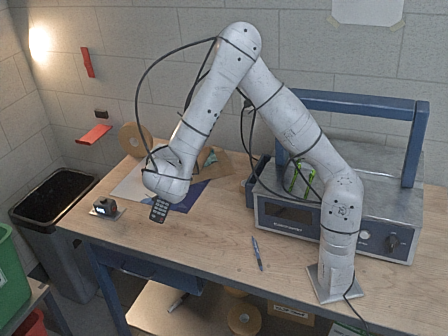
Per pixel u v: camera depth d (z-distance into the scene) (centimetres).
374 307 101.7
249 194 130.3
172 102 171.4
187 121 79.9
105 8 159.2
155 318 182.4
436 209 128.0
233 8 136.8
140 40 160.6
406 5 113.9
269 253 119.6
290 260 116.7
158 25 153.2
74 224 139.2
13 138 196.0
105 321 207.1
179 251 123.8
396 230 104.1
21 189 205.5
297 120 83.4
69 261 196.3
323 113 144.1
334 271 99.7
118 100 184.5
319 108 109.7
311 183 117.7
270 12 132.2
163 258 122.4
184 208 140.0
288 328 172.0
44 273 229.6
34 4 173.8
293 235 121.5
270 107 84.3
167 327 178.0
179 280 136.1
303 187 116.5
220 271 115.9
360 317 99.2
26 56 194.5
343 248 95.5
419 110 98.7
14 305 152.9
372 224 106.4
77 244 199.2
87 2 161.3
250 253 120.3
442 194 133.5
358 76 131.5
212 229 130.3
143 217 138.6
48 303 168.3
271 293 108.9
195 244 125.6
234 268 116.3
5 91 187.4
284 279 111.5
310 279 110.3
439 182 139.7
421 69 121.9
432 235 119.2
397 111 101.0
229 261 118.6
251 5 133.6
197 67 156.1
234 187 147.3
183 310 184.3
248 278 112.9
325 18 125.8
